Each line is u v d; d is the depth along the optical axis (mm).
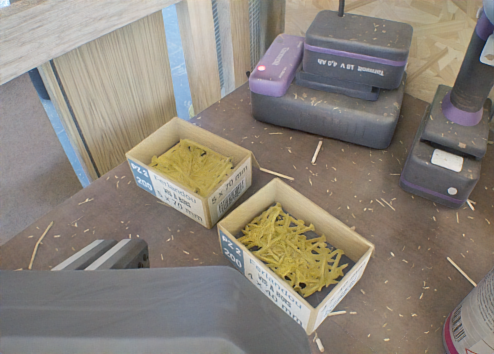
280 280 289
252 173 441
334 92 453
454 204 387
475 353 258
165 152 442
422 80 522
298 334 68
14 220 509
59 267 103
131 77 536
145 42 521
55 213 409
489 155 449
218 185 360
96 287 64
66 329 51
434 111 393
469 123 375
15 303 58
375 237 374
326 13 441
